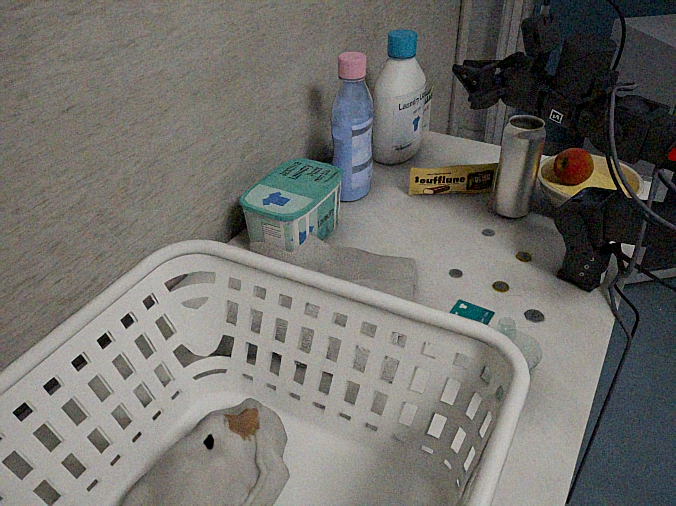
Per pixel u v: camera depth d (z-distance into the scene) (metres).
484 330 0.527
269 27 0.940
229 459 0.584
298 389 0.674
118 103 0.719
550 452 0.660
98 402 0.586
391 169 1.186
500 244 0.976
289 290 0.617
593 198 0.830
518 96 0.816
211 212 0.943
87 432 0.579
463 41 1.759
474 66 0.894
